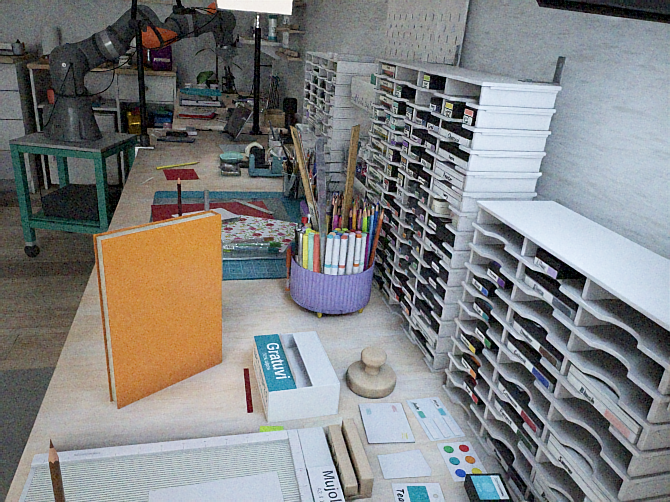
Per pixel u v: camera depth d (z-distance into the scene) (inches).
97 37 100.93
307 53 68.46
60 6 151.89
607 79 27.26
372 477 23.42
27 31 152.32
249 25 165.71
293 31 98.02
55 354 81.05
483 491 23.78
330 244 35.97
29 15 150.95
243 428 27.28
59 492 16.95
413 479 25.04
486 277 27.23
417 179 35.39
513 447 25.62
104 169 102.99
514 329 24.63
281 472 24.39
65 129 103.85
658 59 24.26
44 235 122.28
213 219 28.42
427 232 33.60
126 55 156.16
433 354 32.76
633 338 20.08
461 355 30.62
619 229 26.73
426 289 33.86
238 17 164.08
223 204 58.84
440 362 33.06
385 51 55.53
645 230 25.19
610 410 18.97
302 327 36.85
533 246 23.74
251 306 39.00
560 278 21.72
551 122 31.59
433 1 44.27
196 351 30.53
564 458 21.42
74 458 23.97
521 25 34.21
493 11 37.32
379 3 59.63
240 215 55.86
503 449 25.95
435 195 31.97
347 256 36.63
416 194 35.21
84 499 22.27
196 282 28.94
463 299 29.24
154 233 26.08
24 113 141.09
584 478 20.33
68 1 151.89
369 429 27.75
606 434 20.11
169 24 103.69
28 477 23.03
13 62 133.36
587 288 19.96
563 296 21.46
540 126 28.33
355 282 37.32
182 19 105.03
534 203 27.71
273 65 137.03
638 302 17.66
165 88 149.90
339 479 24.43
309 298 37.72
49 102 147.01
